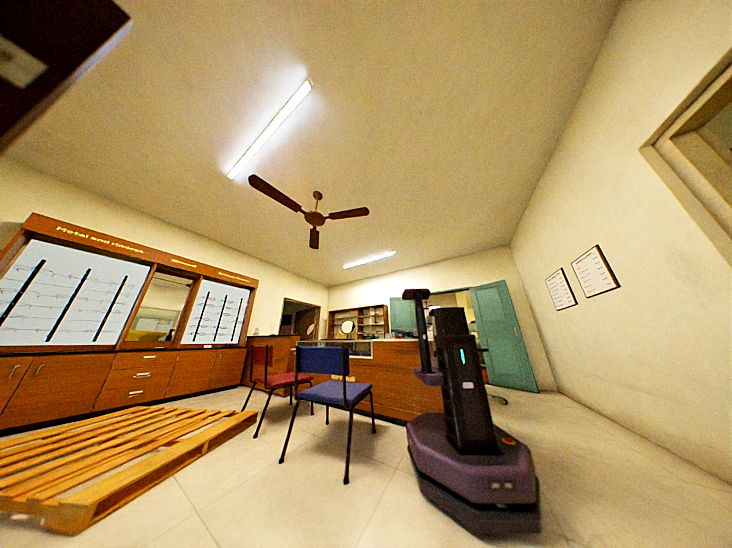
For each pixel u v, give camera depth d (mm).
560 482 748
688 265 733
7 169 1418
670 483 740
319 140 1319
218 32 857
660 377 923
